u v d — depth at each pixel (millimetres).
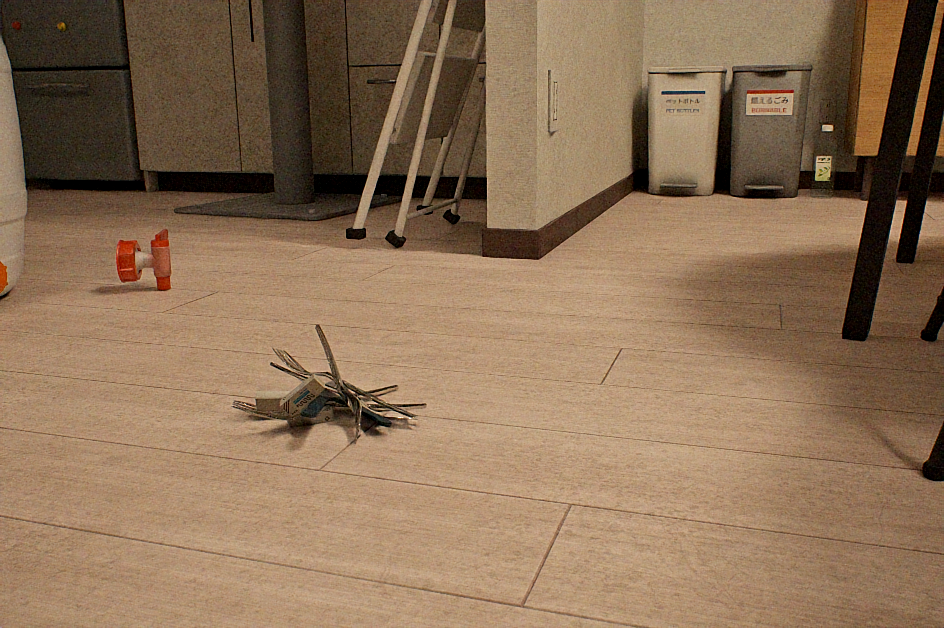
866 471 741
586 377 995
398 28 2583
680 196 2712
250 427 857
